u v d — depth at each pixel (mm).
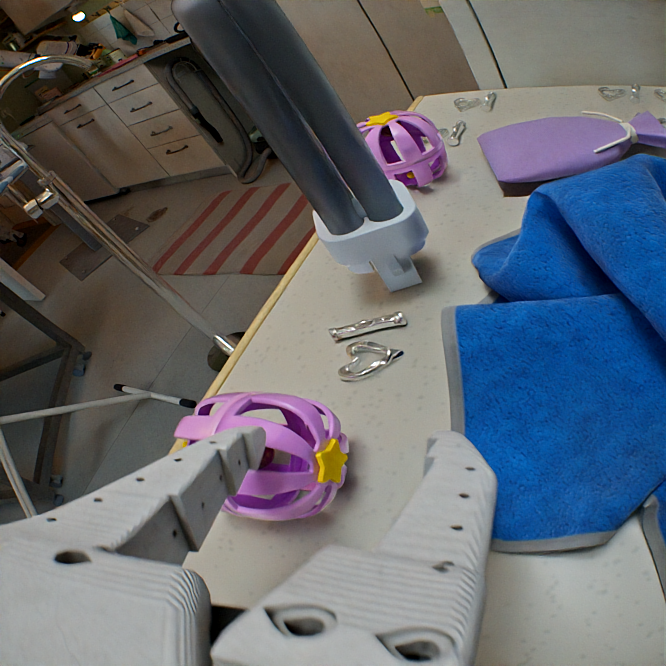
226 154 2377
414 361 178
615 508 105
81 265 2464
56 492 1440
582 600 104
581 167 200
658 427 117
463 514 73
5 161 1923
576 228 137
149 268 1200
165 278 2033
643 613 94
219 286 1841
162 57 1913
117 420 1560
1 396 1964
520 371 139
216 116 2273
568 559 114
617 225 124
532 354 137
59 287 2431
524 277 155
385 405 170
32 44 2295
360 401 175
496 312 140
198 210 2343
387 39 1469
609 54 245
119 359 1777
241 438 108
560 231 156
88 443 1538
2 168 1911
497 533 124
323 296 218
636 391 127
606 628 95
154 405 1542
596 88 267
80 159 2646
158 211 2558
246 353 211
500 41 269
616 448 120
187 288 1915
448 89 1604
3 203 3500
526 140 213
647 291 116
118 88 1972
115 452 1465
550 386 137
